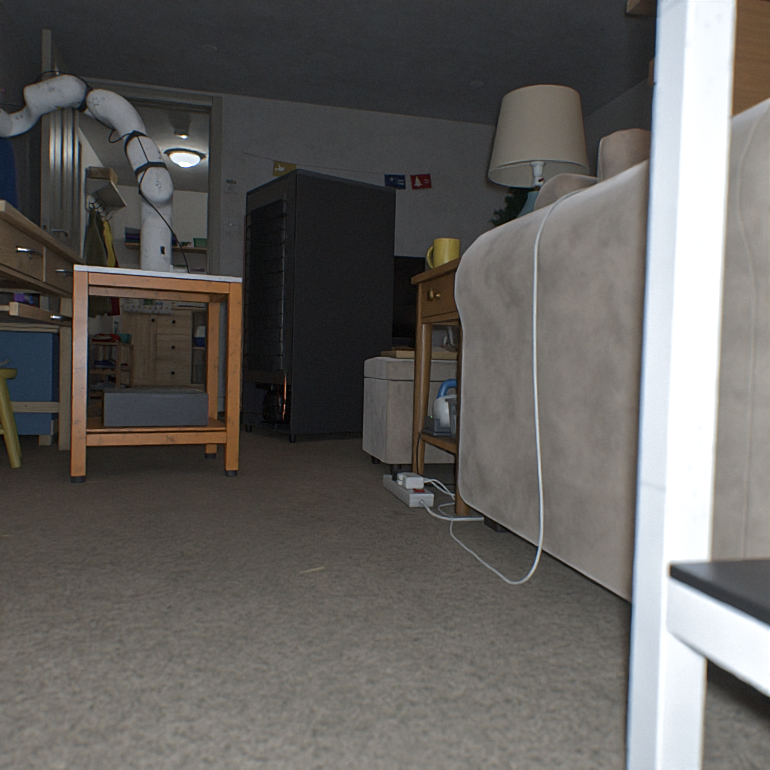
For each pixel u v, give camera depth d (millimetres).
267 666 798
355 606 1001
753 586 422
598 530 948
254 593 1044
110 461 2291
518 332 1215
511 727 679
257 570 1158
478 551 1314
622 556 891
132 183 6806
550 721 693
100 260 5504
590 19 3352
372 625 931
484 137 4858
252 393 3360
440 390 1924
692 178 464
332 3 3269
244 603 1001
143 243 2100
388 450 2107
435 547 1334
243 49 3782
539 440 1127
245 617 947
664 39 485
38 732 647
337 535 1404
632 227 841
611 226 886
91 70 4123
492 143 4874
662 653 475
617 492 904
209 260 4435
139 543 1304
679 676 478
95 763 601
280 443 2908
